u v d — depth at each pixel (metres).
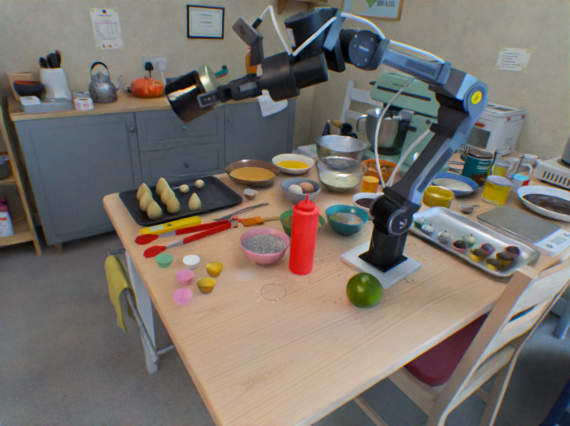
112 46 2.184
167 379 1.444
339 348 0.668
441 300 0.800
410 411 1.382
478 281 0.867
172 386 1.418
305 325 0.713
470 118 0.742
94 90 1.956
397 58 0.650
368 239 1.005
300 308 0.754
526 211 1.215
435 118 1.311
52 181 1.893
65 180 1.925
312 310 0.751
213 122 2.246
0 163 2.038
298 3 2.718
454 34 2.038
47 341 1.572
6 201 2.121
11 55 1.950
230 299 0.766
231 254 0.908
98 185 2.027
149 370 1.448
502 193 1.216
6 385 1.384
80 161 1.927
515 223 1.084
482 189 1.359
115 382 1.420
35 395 1.355
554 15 1.652
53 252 2.129
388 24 2.374
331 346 0.671
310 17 0.561
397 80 1.386
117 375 1.447
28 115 1.714
